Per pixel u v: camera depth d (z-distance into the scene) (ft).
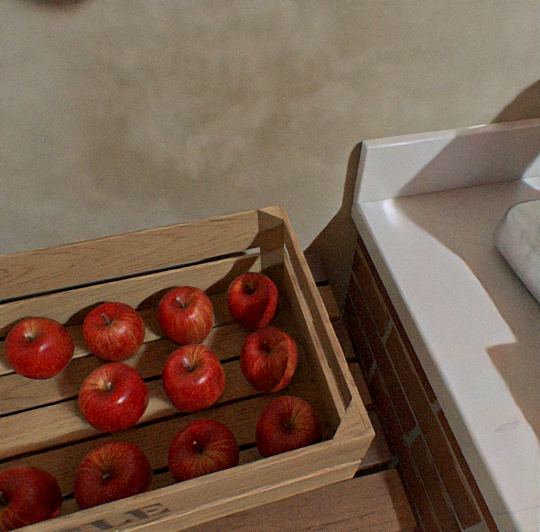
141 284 1.865
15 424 1.641
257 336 1.650
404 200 2.041
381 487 1.530
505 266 1.755
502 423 1.326
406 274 1.733
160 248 1.728
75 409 1.677
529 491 1.199
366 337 2.455
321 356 1.543
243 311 1.772
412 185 2.006
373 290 2.186
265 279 1.833
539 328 1.555
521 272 1.612
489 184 2.115
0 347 1.868
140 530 1.248
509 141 1.918
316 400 1.689
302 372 1.770
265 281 1.824
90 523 1.043
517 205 1.671
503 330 1.551
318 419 1.476
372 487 1.531
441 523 1.804
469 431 1.318
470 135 1.844
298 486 1.362
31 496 1.295
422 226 1.920
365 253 2.218
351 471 1.403
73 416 1.659
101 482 1.326
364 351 2.537
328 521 1.462
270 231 1.759
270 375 1.577
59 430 1.623
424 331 1.552
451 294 1.663
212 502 1.262
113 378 1.552
